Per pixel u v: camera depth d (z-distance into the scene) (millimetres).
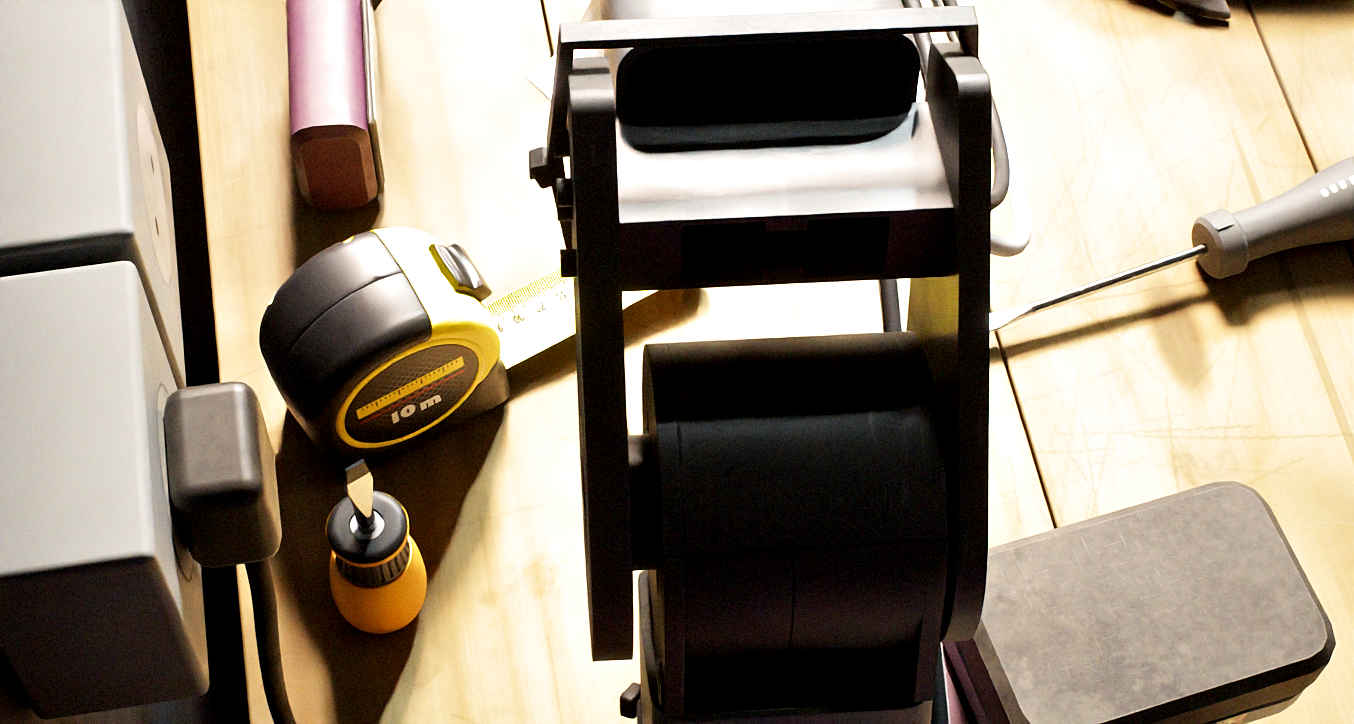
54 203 536
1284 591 713
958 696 742
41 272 527
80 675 533
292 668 808
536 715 801
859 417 415
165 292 585
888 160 411
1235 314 897
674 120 418
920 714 444
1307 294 903
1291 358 887
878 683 464
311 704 801
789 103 422
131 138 557
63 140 546
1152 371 882
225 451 526
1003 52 966
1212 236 885
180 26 1275
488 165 929
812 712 440
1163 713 693
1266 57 968
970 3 980
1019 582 713
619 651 427
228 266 899
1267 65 965
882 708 441
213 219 911
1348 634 824
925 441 414
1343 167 898
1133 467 859
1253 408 874
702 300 895
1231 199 927
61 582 489
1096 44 970
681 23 403
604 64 406
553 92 414
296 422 862
